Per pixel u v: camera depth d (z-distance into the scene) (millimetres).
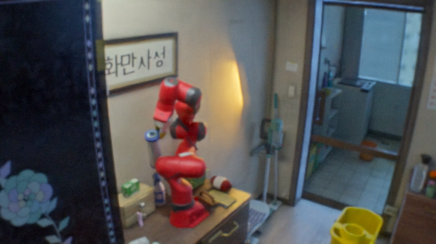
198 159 1603
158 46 1725
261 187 3326
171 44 1803
